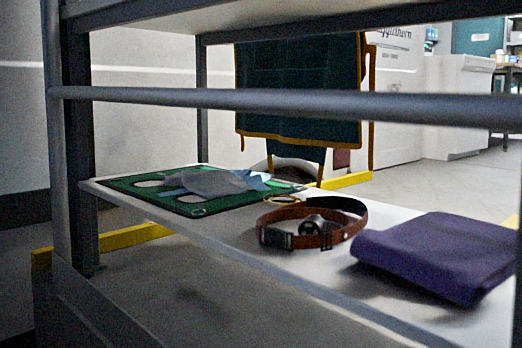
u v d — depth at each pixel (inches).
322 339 37.02
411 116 15.38
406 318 19.53
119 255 54.71
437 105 14.63
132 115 60.14
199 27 49.95
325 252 27.25
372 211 36.59
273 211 32.67
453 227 28.95
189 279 48.17
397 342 36.76
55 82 43.32
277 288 46.31
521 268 15.58
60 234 44.93
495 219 72.57
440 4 33.65
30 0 50.10
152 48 62.05
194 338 36.90
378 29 41.38
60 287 43.77
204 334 37.51
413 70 124.98
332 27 41.26
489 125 13.62
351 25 39.70
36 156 51.51
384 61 112.98
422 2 33.84
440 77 132.26
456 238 26.86
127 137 59.85
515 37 252.94
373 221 33.81
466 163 128.50
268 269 25.46
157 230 60.63
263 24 46.86
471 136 137.00
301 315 40.88
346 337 37.38
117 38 58.12
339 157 97.65
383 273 24.27
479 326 18.97
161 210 35.96
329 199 36.14
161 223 34.19
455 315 19.86
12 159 49.67
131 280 47.72
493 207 80.08
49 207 52.58
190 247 57.76
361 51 44.47
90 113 48.50
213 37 54.70
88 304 38.47
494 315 19.92
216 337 37.09
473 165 125.22
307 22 43.44
